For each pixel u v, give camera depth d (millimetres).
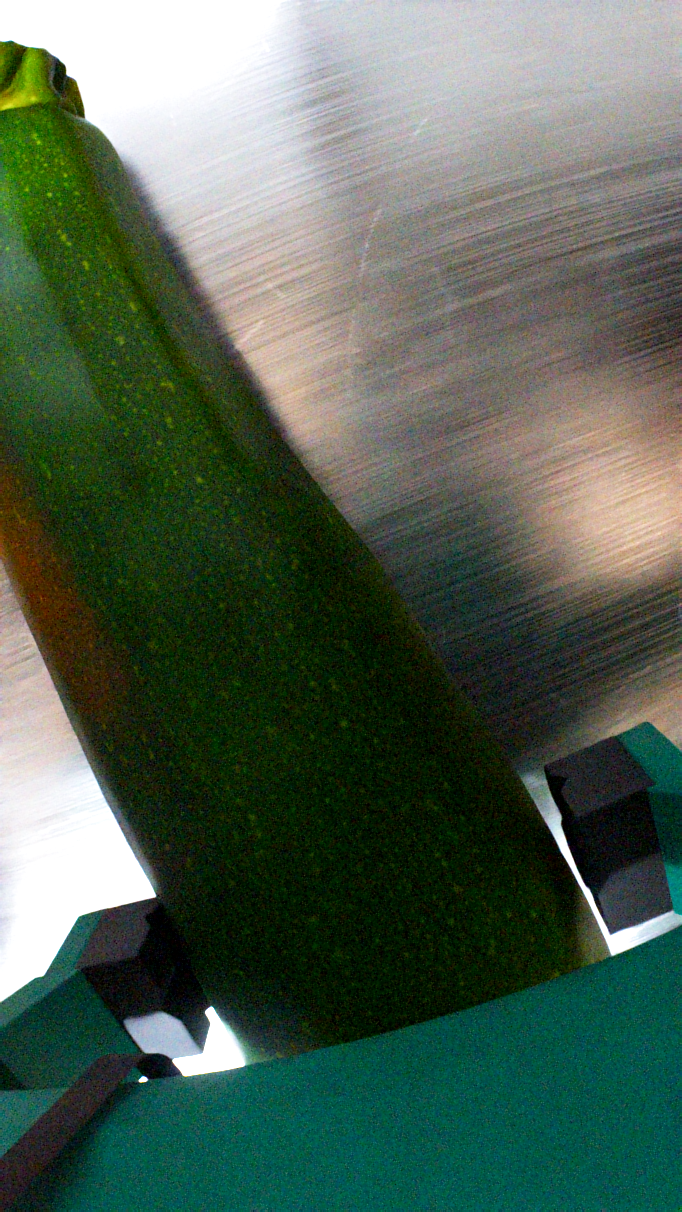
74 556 73
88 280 77
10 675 117
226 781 69
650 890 73
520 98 105
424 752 73
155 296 82
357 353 110
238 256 110
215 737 69
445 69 106
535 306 108
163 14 107
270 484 79
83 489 74
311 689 71
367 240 109
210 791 69
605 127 105
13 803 119
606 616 111
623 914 74
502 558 111
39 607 78
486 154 107
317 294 110
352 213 109
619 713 112
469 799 74
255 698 70
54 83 88
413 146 107
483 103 106
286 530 77
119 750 74
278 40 107
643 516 109
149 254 86
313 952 66
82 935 85
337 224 109
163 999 78
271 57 107
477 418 110
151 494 73
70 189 79
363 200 108
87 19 108
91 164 82
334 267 109
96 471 74
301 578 75
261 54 107
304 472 90
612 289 107
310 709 70
